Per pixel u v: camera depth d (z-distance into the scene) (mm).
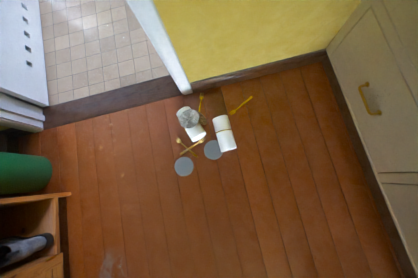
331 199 913
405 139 659
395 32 612
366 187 908
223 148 937
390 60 647
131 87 1130
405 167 684
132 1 510
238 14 643
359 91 757
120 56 1184
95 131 1107
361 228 878
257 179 965
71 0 1306
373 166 830
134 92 1122
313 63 1048
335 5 700
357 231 877
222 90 1073
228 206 955
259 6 630
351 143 951
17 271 744
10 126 1013
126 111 1110
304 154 964
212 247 927
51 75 1210
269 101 1034
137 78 1143
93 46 1219
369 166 870
